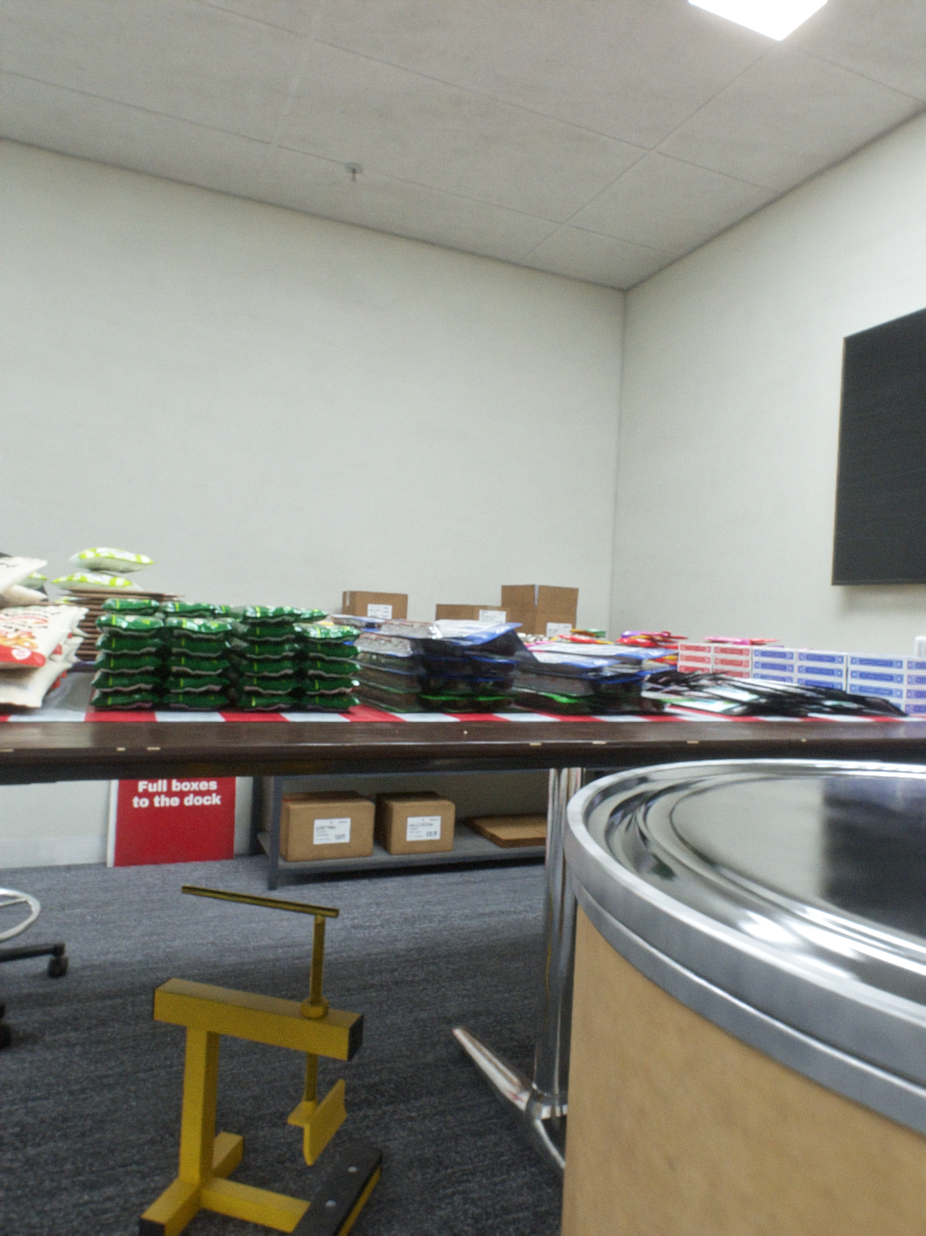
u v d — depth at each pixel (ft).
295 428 11.362
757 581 10.361
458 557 12.348
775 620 10.045
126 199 10.479
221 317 10.956
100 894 9.277
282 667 2.503
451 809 10.659
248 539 11.130
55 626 2.528
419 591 12.110
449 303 12.240
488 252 12.294
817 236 9.741
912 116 8.599
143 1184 4.678
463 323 12.333
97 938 8.061
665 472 12.230
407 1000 7.094
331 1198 4.388
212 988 4.627
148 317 10.599
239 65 8.356
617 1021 1.191
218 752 1.852
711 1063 0.987
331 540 11.581
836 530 8.943
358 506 11.729
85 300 10.307
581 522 13.183
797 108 8.578
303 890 9.762
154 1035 6.301
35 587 5.465
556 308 12.955
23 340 10.043
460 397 12.329
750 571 10.484
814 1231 0.860
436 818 10.579
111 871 10.090
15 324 10.007
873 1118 0.818
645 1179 1.092
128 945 7.934
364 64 8.243
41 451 10.135
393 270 11.891
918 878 1.230
